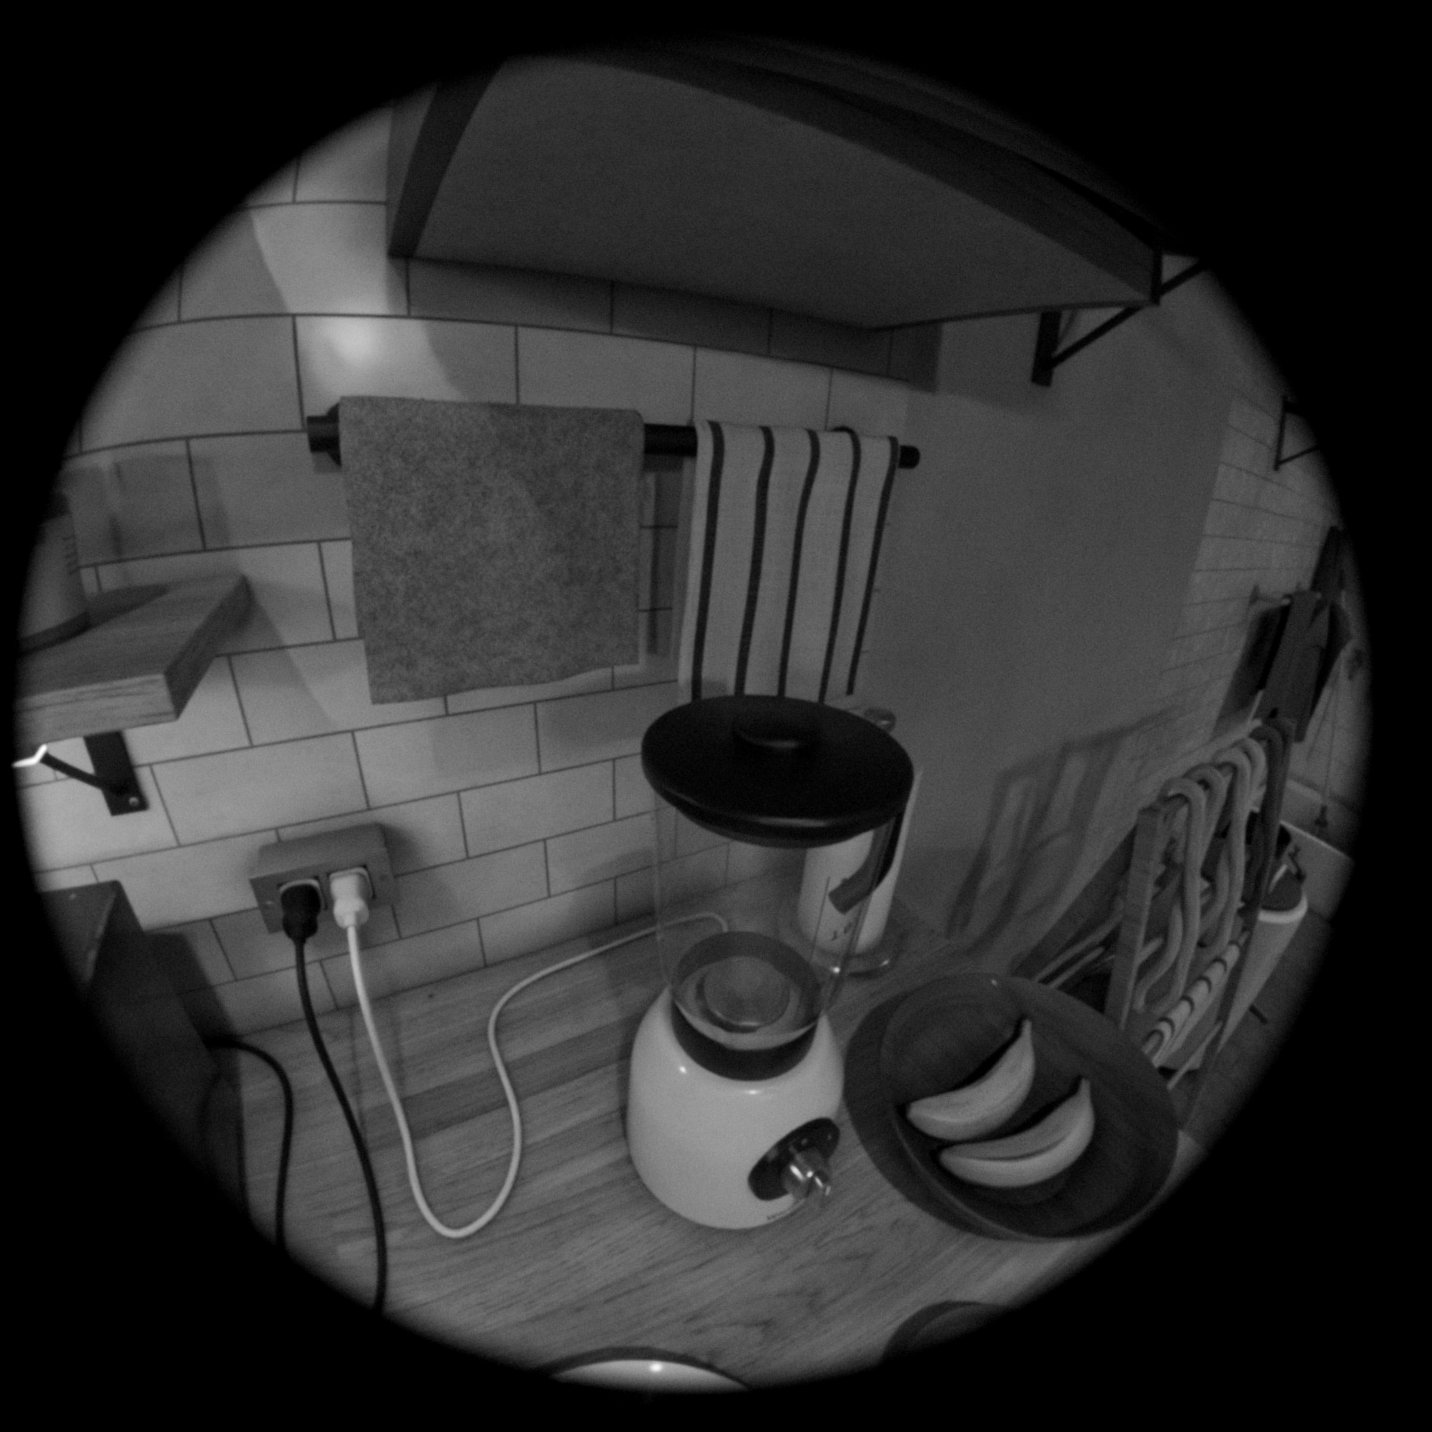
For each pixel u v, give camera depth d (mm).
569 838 611
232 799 437
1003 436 701
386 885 479
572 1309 338
